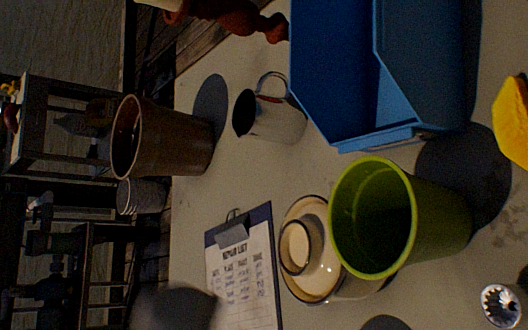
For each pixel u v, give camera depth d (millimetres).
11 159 3172
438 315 563
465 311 538
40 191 3558
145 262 3524
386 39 510
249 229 882
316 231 589
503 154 525
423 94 532
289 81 616
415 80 528
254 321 835
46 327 3089
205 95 1101
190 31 3397
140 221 3701
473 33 572
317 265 583
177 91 1228
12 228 3399
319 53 648
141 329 85
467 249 544
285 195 817
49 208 3268
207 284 977
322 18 660
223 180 989
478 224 537
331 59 658
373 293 615
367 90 686
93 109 3633
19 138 3055
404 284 604
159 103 3615
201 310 89
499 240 517
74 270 3344
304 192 778
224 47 1056
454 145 572
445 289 559
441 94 548
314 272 589
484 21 563
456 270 551
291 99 801
